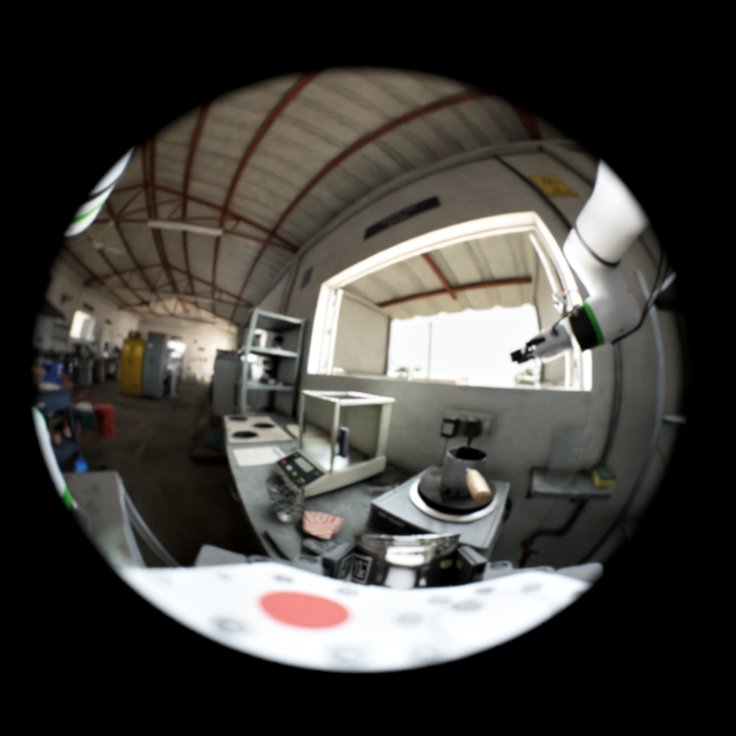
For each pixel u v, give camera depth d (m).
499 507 0.228
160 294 3.458
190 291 3.922
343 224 1.371
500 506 0.230
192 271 2.740
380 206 1.001
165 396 3.212
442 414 0.606
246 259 2.405
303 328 1.460
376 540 0.063
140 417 1.468
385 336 1.951
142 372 2.358
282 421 1.198
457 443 0.543
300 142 0.436
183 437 1.669
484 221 0.482
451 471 0.304
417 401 0.689
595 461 0.145
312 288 1.540
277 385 1.421
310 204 1.306
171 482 0.745
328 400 0.480
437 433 0.606
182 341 6.395
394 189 0.883
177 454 1.216
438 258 1.089
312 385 1.286
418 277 1.330
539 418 0.354
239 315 5.441
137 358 2.191
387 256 0.960
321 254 1.565
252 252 2.215
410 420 0.698
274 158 0.596
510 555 0.200
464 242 0.838
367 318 1.751
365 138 0.416
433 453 0.601
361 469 0.520
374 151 0.574
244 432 0.792
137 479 0.448
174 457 1.129
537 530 0.193
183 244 1.672
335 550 0.059
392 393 0.781
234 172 0.625
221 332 7.957
